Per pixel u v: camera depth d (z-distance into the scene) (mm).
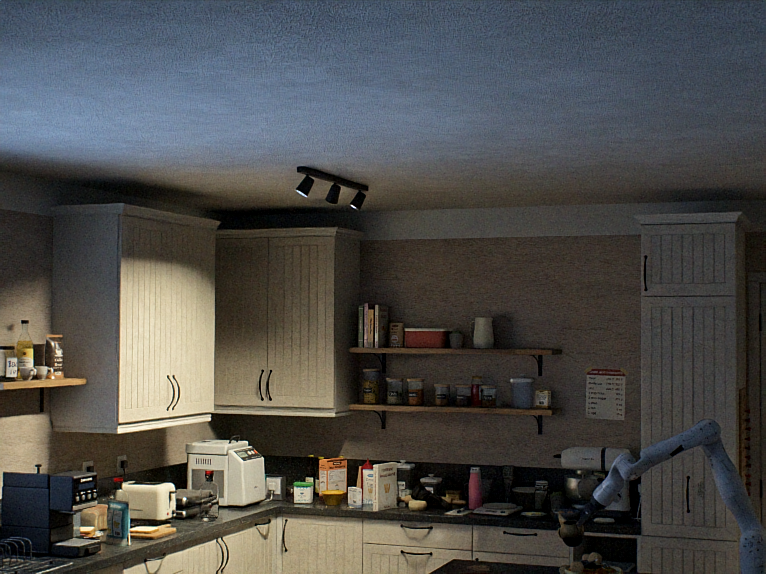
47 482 5088
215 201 6612
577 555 6130
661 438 5903
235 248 6994
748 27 2789
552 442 6693
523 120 4030
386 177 5540
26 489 5122
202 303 6306
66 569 4795
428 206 6811
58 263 5716
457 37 2899
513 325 6791
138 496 5889
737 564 5779
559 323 6701
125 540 5334
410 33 2863
